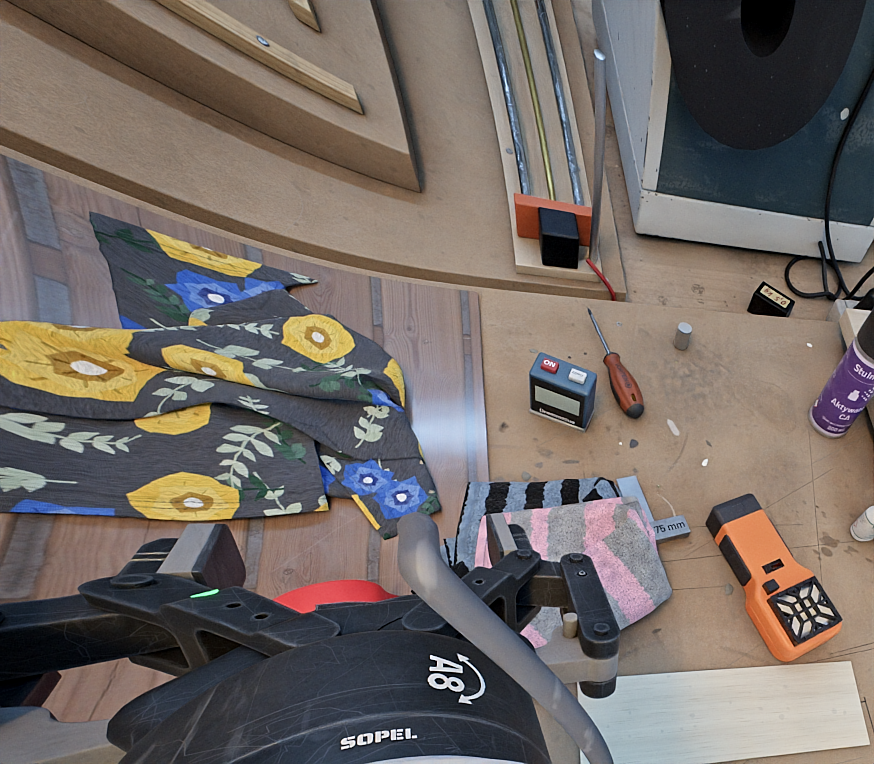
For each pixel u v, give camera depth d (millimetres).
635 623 518
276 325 504
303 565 457
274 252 563
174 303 513
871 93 753
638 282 828
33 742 142
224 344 486
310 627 156
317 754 102
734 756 493
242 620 159
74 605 173
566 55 861
